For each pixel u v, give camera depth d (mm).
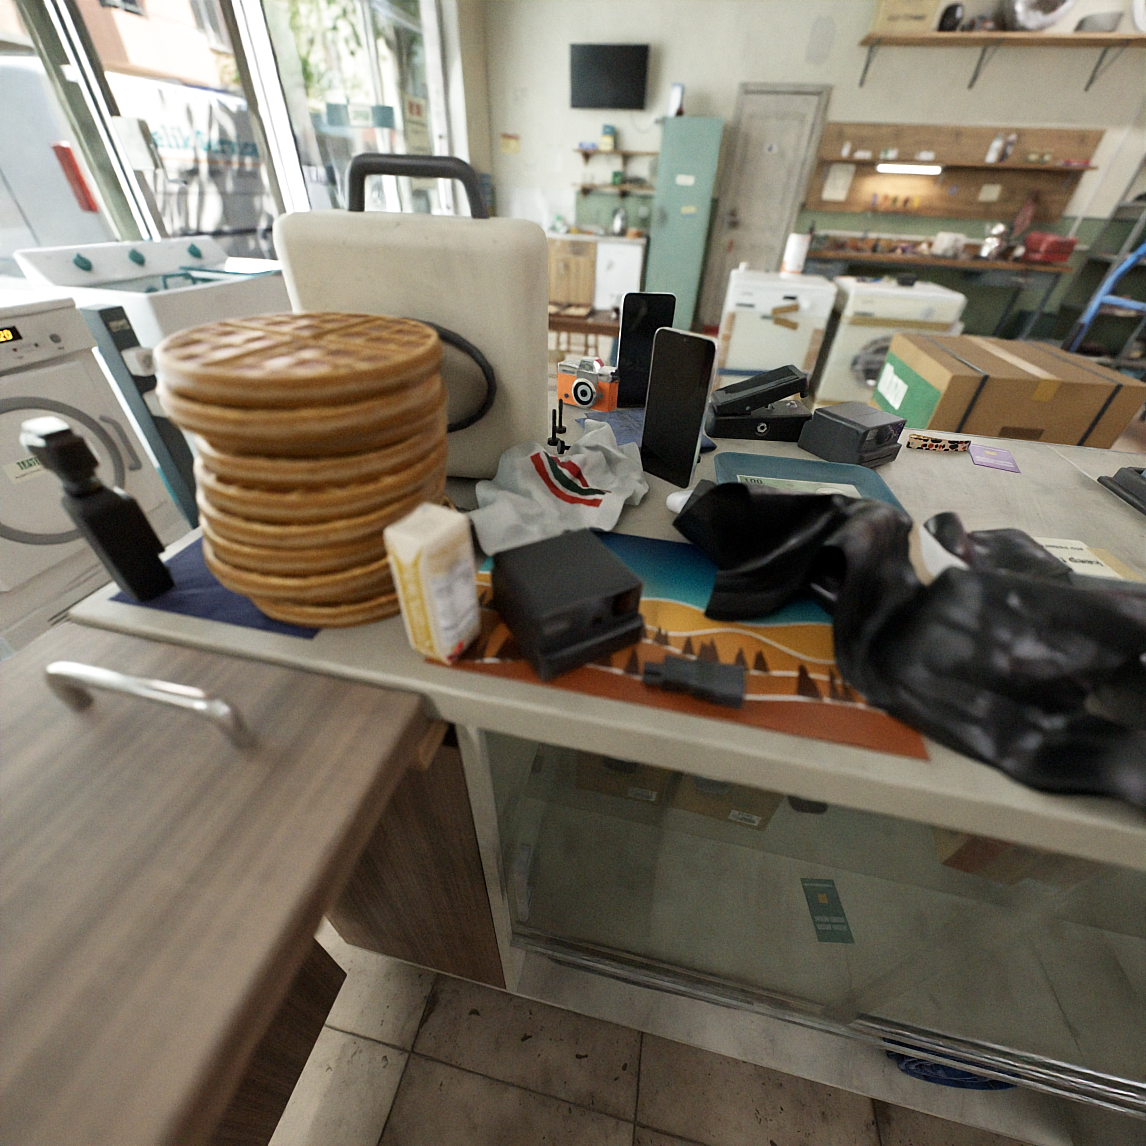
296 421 279
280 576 336
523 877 476
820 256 4614
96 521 341
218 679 337
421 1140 789
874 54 4070
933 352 1594
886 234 4883
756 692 339
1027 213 4514
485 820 466
